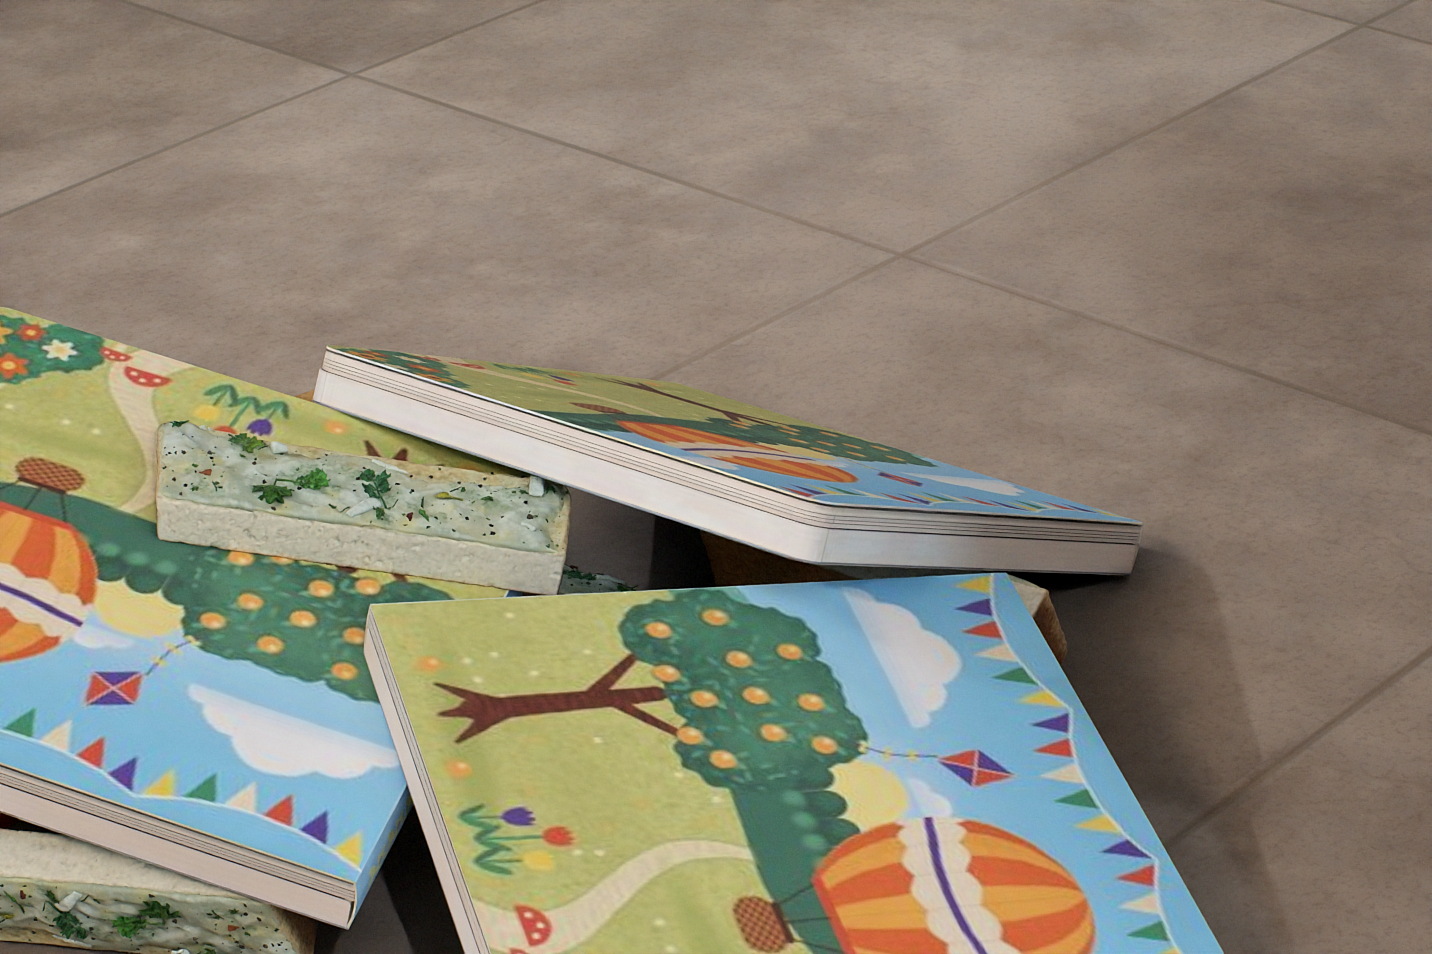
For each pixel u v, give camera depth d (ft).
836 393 3.788
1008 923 2.715
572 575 3.184
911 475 3.309
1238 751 3.111
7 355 3.187
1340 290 3.973
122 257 4.203
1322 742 3.118
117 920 2.832
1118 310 3.948
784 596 3.024
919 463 3.453
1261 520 3.493
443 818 2.706
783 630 2.983
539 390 3.281
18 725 2.788
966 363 3.841
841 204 4.250
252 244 4.219
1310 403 3.720
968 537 3.121
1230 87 4.549
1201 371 3.800
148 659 2.885
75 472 3.067
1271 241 4.103
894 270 4.070
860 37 4.765
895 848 2.768
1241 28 4.744
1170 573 3.405
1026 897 2.745
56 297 4.106
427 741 2.779
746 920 2.667
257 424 3.175
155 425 3.145
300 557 3.026
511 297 4.047
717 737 2.846
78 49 4.868
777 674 2.930
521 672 2.873
